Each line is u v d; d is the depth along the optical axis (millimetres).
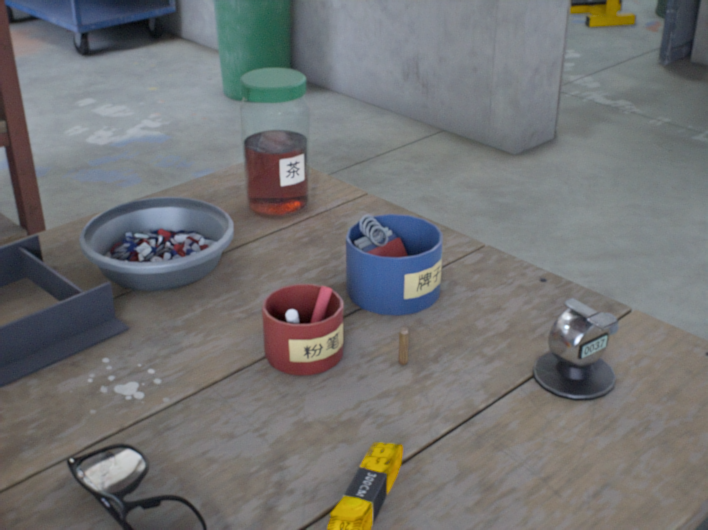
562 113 3599
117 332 855
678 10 3976
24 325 810
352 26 3619
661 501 670
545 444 724
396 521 655
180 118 3573
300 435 734
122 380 797
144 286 912
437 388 785
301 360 793
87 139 3396
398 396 776
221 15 3582
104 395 779
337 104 3696
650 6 4946
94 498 676
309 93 3807
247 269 958
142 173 3136
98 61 4183
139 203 1009
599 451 716
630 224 2801
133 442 728
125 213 997
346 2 3597
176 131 3459
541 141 3333
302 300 840
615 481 688
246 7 3520
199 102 3723
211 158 3242
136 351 834
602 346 775
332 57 3763
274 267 962
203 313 887
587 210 2883
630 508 664
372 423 746
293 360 793
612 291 2472
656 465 703
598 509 664
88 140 3388
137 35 4530
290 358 793
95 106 3690
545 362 806
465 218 2840
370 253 896
